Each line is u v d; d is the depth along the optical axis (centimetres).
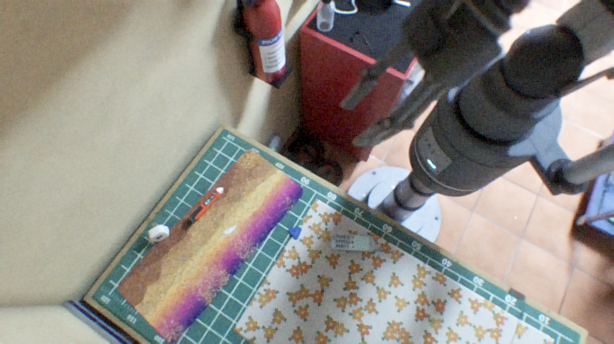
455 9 38.2
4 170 57.1
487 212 192.9
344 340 89.5
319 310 92.1
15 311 73.7
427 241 99.5
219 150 108.9
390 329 90.6
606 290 178.4
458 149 84.2
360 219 101.3
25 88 53.4
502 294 94.1
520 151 77.8
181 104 91.1
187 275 94.9
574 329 91.4
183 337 89.5
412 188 134.9
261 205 102.3
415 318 91.6
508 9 36.3
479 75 72.7
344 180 199.0
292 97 168.1
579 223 186.3
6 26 46.9
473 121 77.4
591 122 214.4
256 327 90.4
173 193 103.7
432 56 41.5
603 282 179.9
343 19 124.6
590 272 181.6
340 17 125.0
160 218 100.9
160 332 89.7
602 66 230.0
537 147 78.2
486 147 78.1
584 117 215.6
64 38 54.7
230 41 96.3
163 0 68.3
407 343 89.4
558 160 76.8
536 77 61.3
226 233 99.2
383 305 92.7
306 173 106.7
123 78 69.4
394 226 101.0
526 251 185.2
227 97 111.1
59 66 56.4
